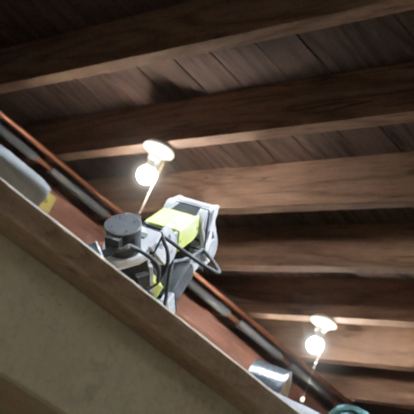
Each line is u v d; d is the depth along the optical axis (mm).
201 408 1209
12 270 1048
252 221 4423
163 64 3628
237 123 3464
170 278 1764
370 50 3105
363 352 4807
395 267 3819
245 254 4395
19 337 1051
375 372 5247
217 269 1782
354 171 3604
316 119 3204
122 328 1137
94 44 3506
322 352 4967
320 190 3662
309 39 3177
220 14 3079
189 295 5162
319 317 4468
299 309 4616
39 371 1065
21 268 1055
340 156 3688
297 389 5393
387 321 4267
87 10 3527
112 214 4451
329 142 3637
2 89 3845
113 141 3922
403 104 2986
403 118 2990
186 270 1854
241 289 4938
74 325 1095
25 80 3711
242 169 4024
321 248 4119
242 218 4437
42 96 4205
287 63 3327
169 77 3686
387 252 3881
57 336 1081
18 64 3813
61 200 4460
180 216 1829
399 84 3046
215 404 1224
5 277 1042
